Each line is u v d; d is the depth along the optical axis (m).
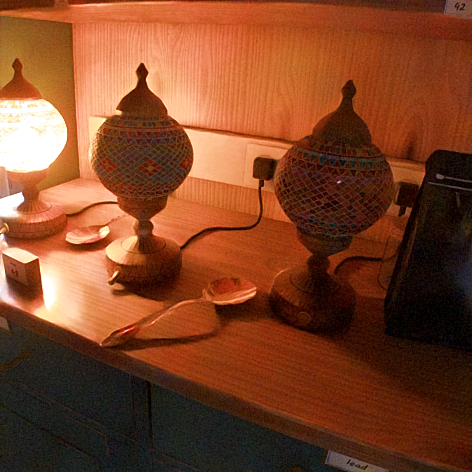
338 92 0.695
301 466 0.412
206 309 0.516
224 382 0.399
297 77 0.713
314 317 0.482
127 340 0.440
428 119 0.652
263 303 0.538
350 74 0.676
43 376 0.554
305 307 0.483
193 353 0.436
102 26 0.828
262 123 0.770
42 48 0.800
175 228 0.751
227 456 0.454
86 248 0.648
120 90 0.867
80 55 0.876
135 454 0.533
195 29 0.753
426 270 0.445
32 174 0.642
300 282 0.513
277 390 0.393
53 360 0.527
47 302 0.500
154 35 0.790
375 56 0.650
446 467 0.318
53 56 0.833
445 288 0.444
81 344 0.450
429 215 0.433
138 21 0.770
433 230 0.432
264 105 0.755
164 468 0.517
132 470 0.553
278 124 0.758
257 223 0.772
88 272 0.578
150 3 0.514
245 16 0.590
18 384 0.597
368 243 0.753
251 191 0.831
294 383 0.404
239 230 0.765
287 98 0.734
